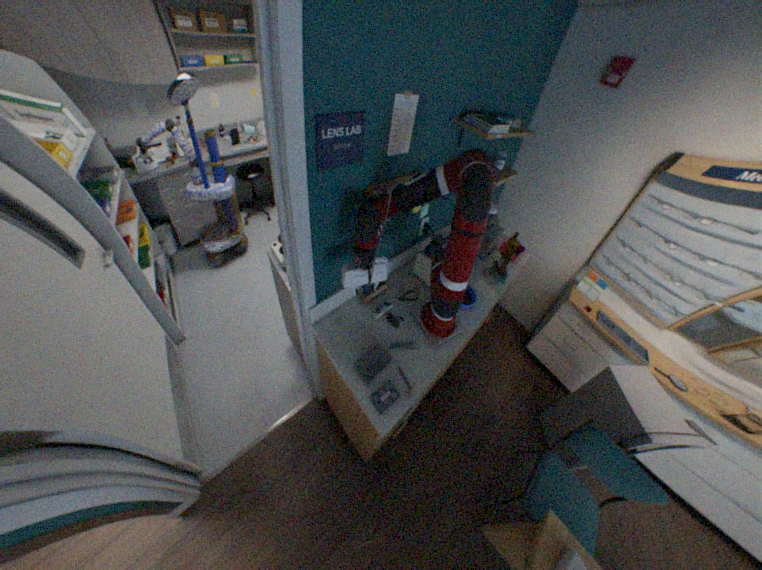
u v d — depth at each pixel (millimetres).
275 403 1701
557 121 1696
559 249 2054
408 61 718
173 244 2387
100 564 989
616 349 1602
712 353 1372
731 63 1068
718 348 1366
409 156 1003
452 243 691
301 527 1255
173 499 1012
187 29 1715
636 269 1564
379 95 723
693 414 1335
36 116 1067
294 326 1535
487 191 578
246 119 2703
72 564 989
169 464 1121
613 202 1575
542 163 1917
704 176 1133
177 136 1658
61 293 743
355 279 901
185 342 1830
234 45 2143
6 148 803
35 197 816
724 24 1057
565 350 1975
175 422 1234
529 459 1703
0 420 525
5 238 681
